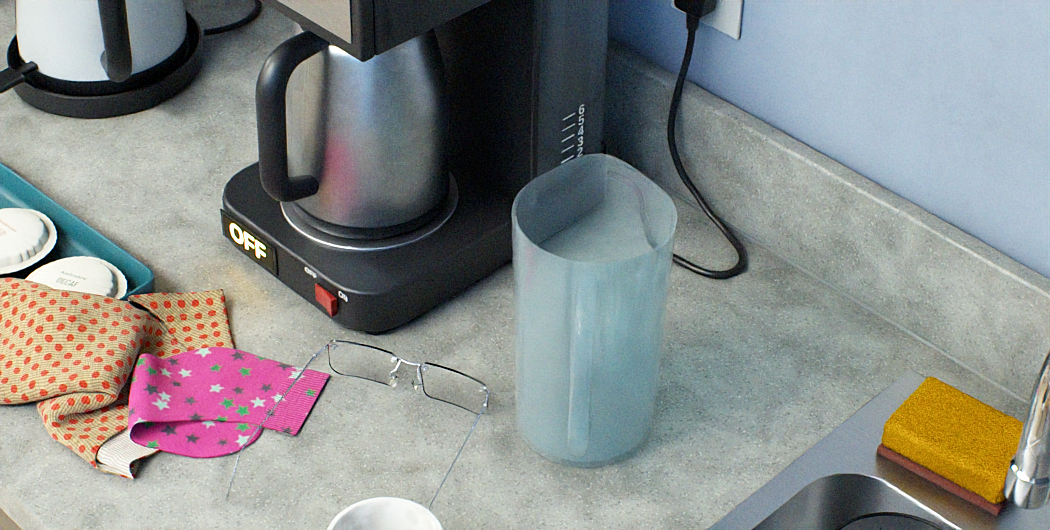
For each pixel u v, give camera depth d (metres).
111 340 1.334
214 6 1.766
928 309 1.380
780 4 1.395
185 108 1.629
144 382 1.315
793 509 1.275
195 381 1.340
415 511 1.139
